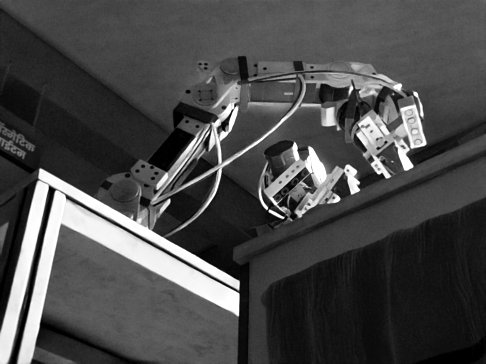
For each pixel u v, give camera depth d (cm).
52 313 107.9
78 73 393.1
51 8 366.4
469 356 61.5
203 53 389.2
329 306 72.8
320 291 74.5
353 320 70.0
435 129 435.5
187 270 96.6
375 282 71.8
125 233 90.7
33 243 79.3
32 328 74.9
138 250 91.2
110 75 401.7
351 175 132.8
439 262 67.9
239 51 388.1
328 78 128.8
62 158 456.5
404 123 121.3
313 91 130.9
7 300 74.1
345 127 125.2
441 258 68.0
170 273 93.9
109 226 89.1
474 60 393.0
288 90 130.8
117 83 406.4
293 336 74.1
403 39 381.7
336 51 388.1
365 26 375.0
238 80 127.5
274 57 391.4
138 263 90.3
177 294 96.0
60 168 464.2
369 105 128.3
